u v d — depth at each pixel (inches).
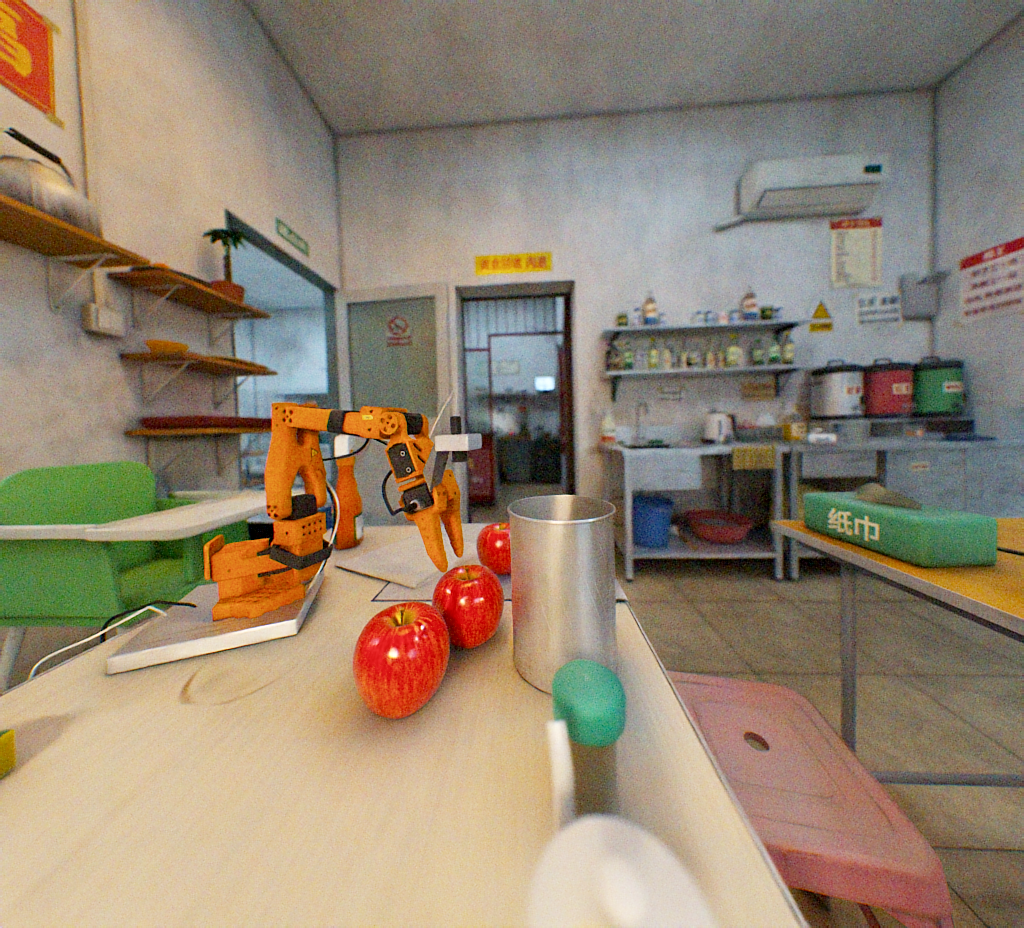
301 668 12.23
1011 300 76.92
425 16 71.55
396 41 75.98
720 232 94.49
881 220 91.94
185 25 55.97
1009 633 15.20
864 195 87.08
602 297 96.82
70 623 28.49
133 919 5.96
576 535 10.39
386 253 99.81
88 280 42.71
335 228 98.44
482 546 18.96
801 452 72.70
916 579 17.73
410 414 14.15
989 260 80.39
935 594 16.91
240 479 63.98
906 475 71.62
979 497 69.80
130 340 47.04
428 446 14.31
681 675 24.88
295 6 69.26
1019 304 75.68
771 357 88.24
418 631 10.02
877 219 91.96
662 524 77.66
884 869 13.98
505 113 94.10
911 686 44.30
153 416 49.64
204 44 59.24
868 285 92.66
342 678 11.68
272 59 75.33
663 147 94.59
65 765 8.83
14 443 36.23
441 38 75.65
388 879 6.40
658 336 96.32
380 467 96.97
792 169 85.52
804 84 88.37
